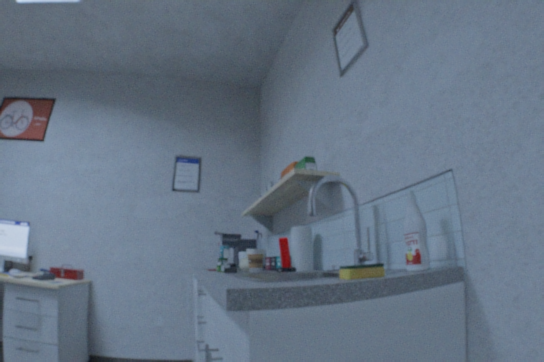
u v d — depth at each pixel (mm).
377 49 1079
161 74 2764
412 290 568
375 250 1026
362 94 1188
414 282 575
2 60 2147
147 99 2688
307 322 486
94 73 2595
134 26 2087
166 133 2649
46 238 2056
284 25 2189
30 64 2303
